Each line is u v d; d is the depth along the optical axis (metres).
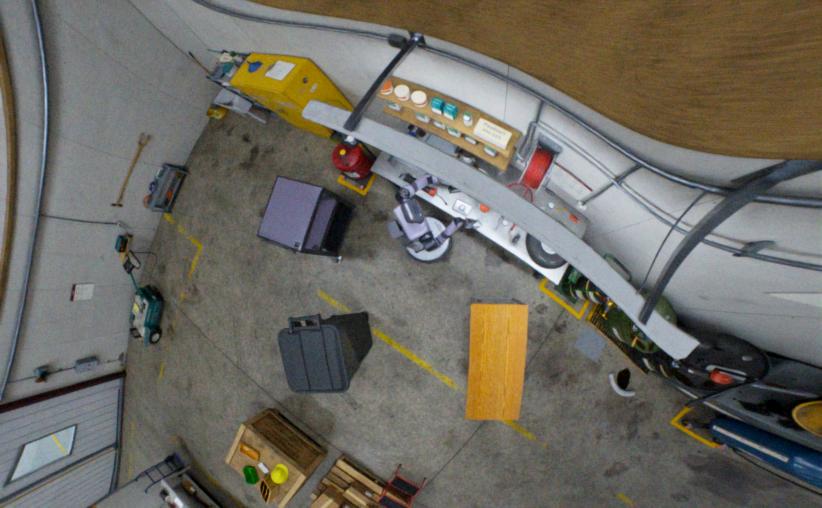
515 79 1.201
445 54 1.302
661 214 1.295
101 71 2.775
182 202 4.894
